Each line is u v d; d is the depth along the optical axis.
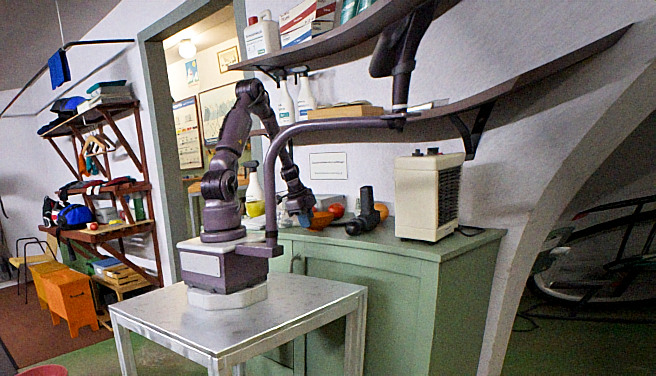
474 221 1.220
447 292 1.070
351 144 1.552
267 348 0.986
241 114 1.073
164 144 2.787
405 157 1.028
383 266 1.171
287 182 1.310
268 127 1.175
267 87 1.810
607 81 1.027
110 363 2.764
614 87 1.024
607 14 1.030
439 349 1.135
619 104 1.036
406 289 1.134
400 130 0.702
